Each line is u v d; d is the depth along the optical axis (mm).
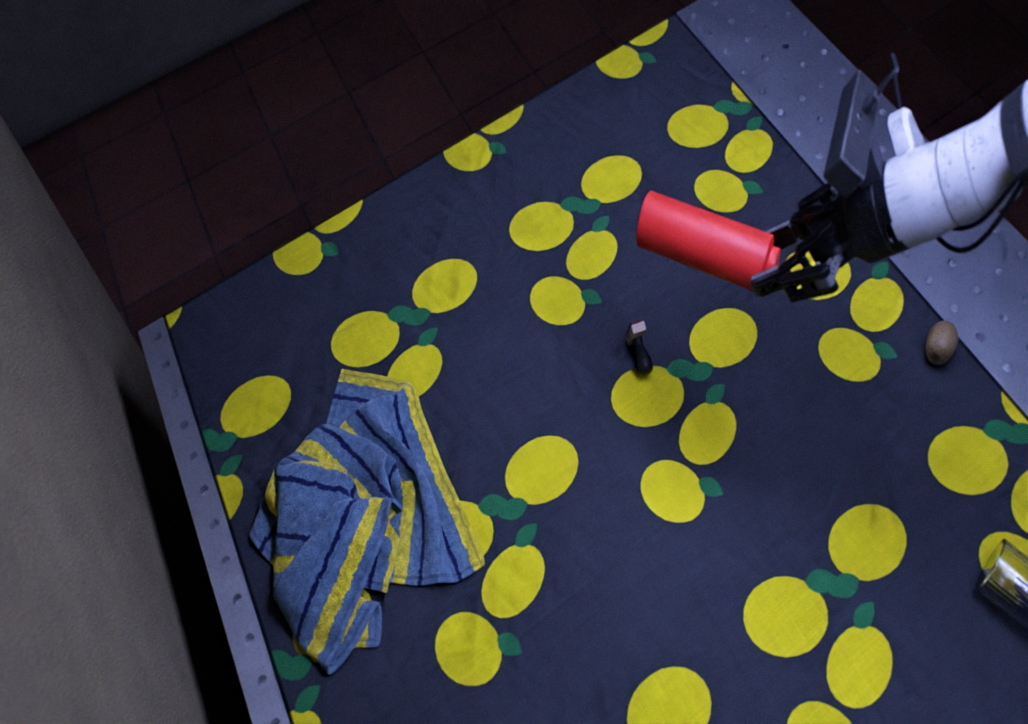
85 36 2677
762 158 1376
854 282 1252
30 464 838
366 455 1136
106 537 995
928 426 1136
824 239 866
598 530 1096
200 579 1432
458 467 1150
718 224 942
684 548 1077
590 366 1212
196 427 1206
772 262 922
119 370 1433
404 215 1367
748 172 1364
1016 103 717
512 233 1335
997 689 976
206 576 1493
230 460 1177
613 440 1155
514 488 1131
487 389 1205
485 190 1381
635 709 990
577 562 1077
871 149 795
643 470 1131
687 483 1119
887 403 1156
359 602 1054
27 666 660
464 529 1103
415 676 1023
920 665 993
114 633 893
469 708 1002
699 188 1355
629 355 1217
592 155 1402
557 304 1266
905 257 1268
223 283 1324
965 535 1063
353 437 1145
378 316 1276
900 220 797
